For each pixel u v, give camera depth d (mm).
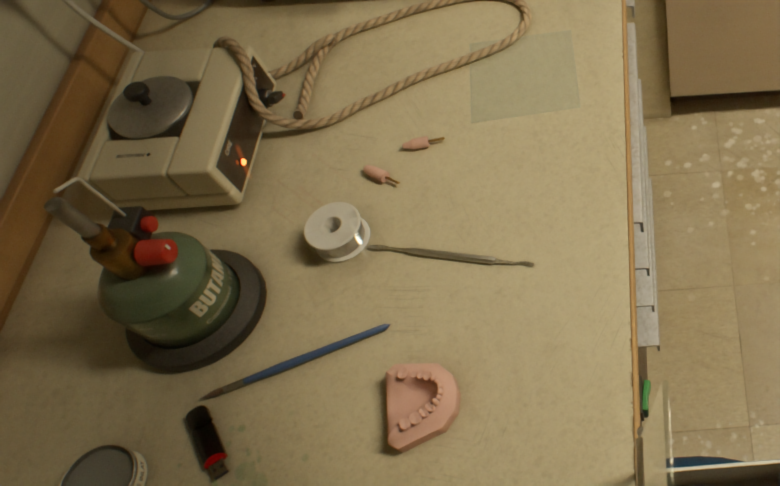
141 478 642
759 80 1754
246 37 936
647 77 1745
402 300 742
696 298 1610
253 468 656
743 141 1836
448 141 848
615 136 850
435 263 764
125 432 673
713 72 1718
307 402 687
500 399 688
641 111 1059
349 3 968
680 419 1470
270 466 656
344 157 836
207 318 689
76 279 756
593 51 921
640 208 841
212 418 676
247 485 648
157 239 638
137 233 640
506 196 807
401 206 801
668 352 1544
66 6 851
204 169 741
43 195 784
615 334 722
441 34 938
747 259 1660
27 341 720
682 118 1875
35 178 776
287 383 697
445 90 888
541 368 703
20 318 733
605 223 789
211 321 695
